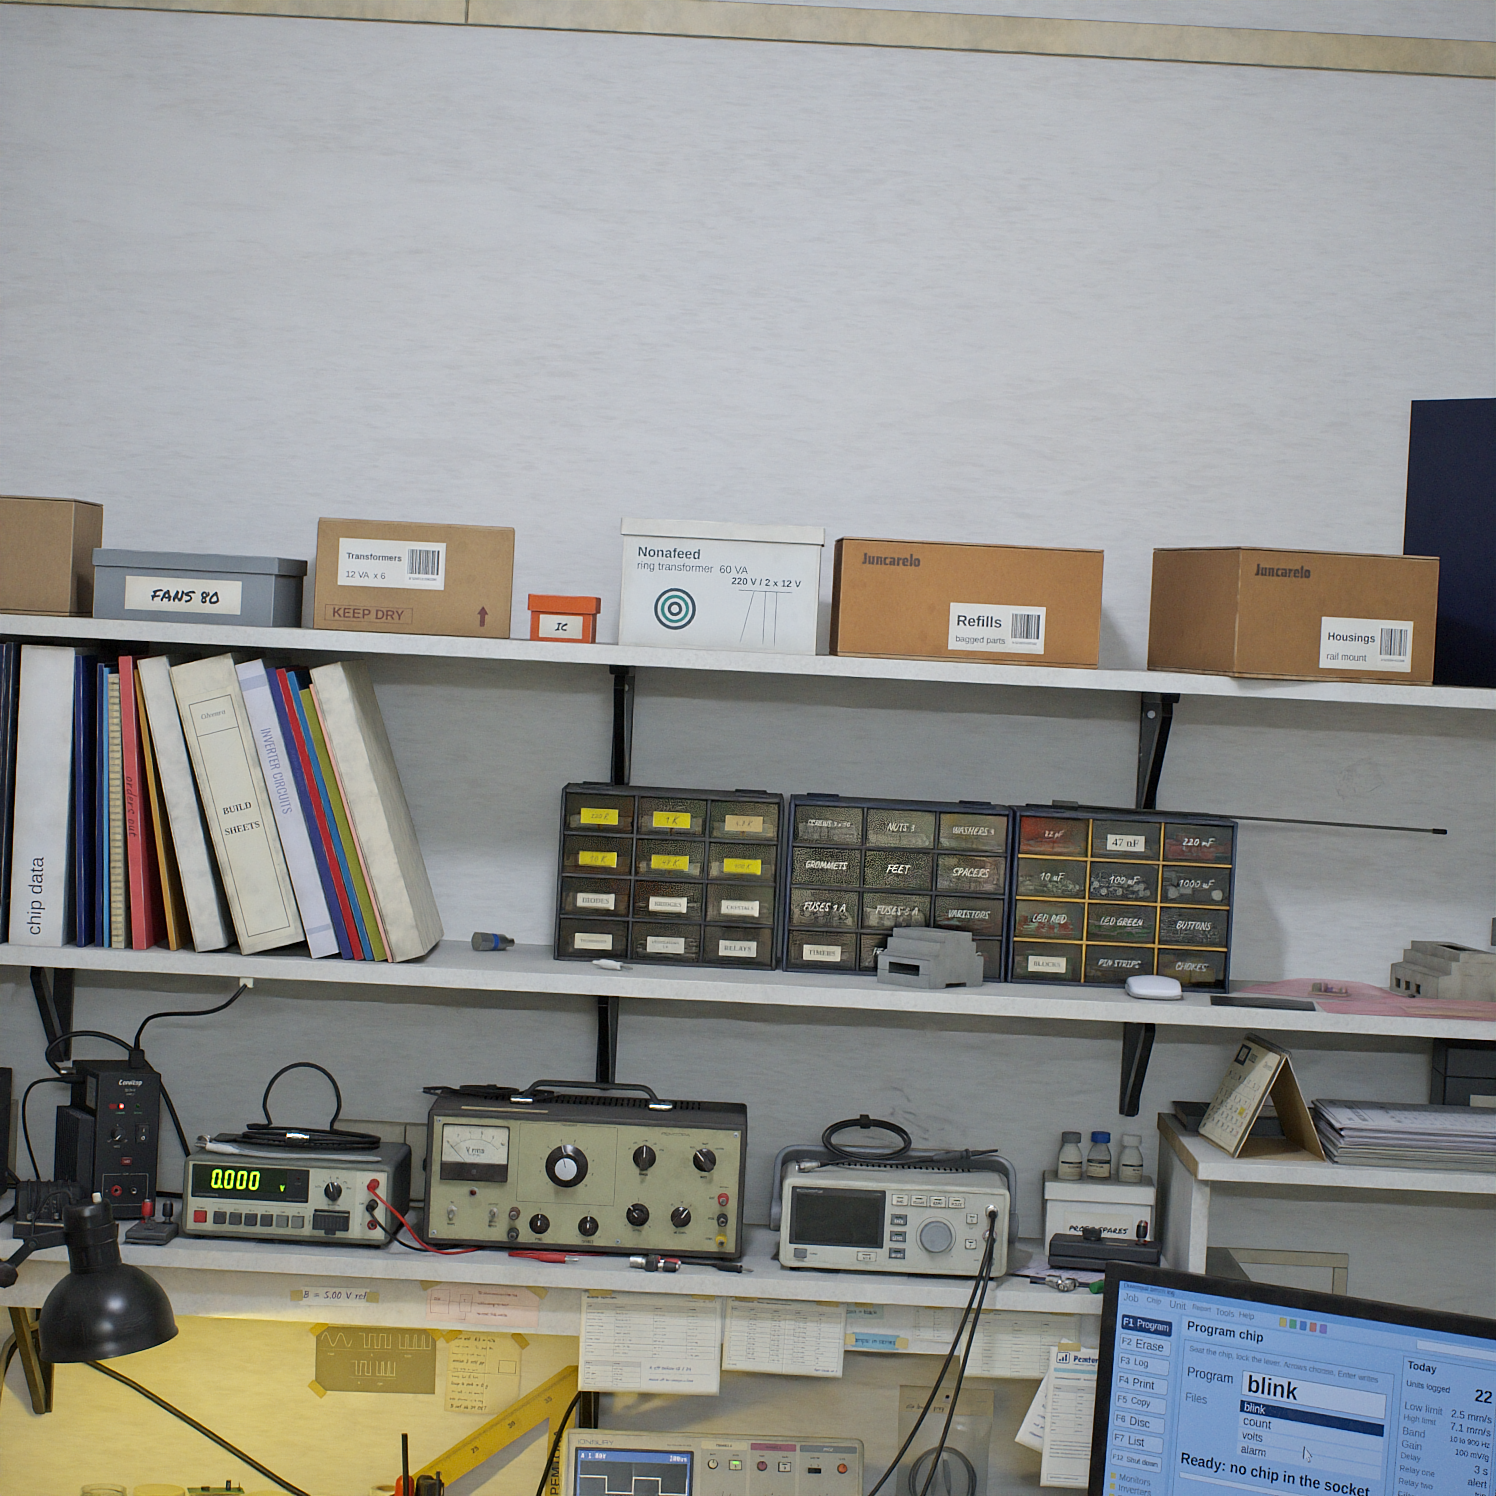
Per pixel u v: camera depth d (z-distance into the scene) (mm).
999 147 4389
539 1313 4078
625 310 4396
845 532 4404
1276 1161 4054
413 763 4414
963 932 4158
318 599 4136
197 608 4115
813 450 4401
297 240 4393
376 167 4390
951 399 4399
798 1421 4440
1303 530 4404
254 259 4394
